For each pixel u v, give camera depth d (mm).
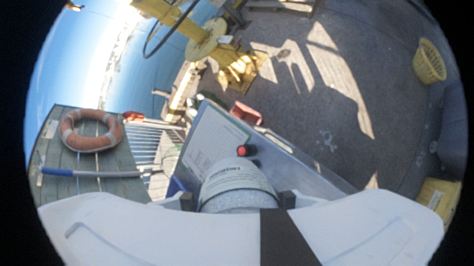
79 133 476
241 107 1327
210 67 1773
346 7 867
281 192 104
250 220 52
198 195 514
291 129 1211
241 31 1572
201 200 109
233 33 1556
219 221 51
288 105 1236
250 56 1337
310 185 325
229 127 452
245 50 1485
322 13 1040
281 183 364
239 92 1504
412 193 517
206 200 106
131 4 352
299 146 1166
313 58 1125
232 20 1552
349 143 952
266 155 391
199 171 508
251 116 1405
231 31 1660
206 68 1793
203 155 502
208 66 1796
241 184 108
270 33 1361
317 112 1105
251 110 1192
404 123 659
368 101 869
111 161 589
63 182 188
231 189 105
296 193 98
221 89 1634
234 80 1523
